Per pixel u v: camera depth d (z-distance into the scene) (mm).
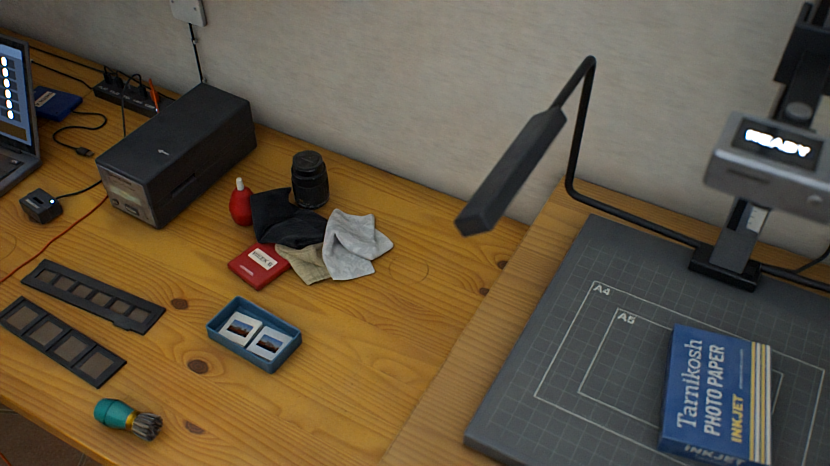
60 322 1207
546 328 992
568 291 1035
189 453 1054
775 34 947
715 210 1155
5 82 1409
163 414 1096
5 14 1783
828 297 1069
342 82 1375
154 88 1647
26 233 1345
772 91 995
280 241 1265
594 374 943
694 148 1105
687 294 1032
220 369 1149
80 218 1365
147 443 1064
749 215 966
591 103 1143
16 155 1466
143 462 1044
